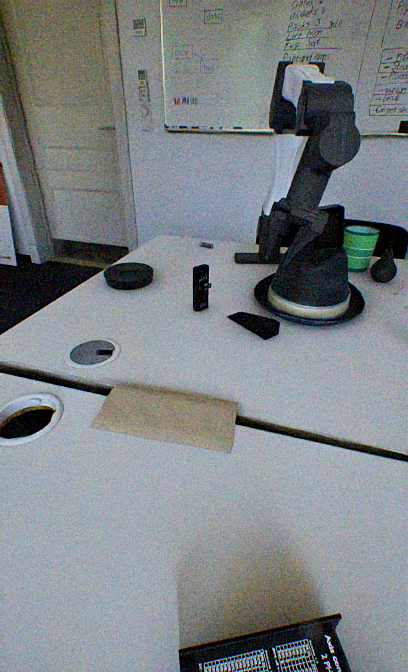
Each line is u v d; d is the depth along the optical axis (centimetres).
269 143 200.4
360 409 48.2
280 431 46.1
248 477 37.7
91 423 44.2
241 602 27.8
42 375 56.0
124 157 230.0
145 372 54.8
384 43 163.0
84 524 33.1
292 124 74.6
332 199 204.5
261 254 98.8
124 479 37.3
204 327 67.3
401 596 28.3
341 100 50.8
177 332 65.5
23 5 219.6
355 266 92.9
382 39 162.5
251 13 172.8
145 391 49.3
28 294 245.9
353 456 40.3
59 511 34.1
